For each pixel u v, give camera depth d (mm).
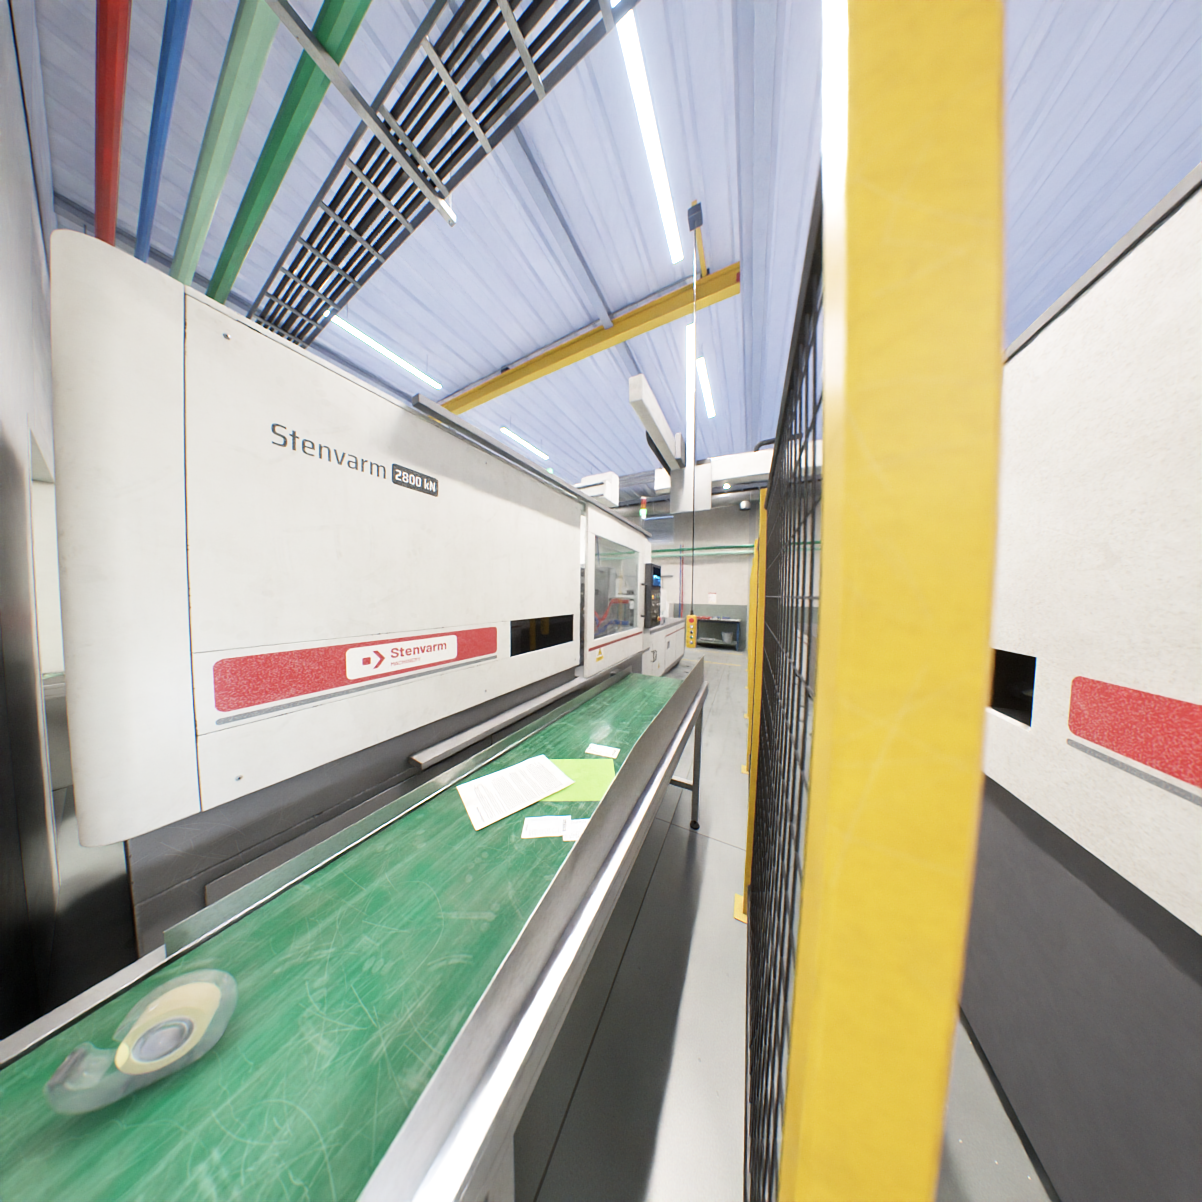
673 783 1784
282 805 756
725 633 7611
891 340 114
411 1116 246
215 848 652
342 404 821
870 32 113
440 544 1116
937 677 111
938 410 109
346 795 886
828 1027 130
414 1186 248
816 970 135
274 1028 353
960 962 110
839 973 128
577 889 510
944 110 104
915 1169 115
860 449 121
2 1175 248
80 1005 358
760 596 1181
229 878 667
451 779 857
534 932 402
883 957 120
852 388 122
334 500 815
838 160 131
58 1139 268
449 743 1156
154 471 550
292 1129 282
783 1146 176
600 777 907
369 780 944
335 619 827
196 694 605
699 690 1747
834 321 140
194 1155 265
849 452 124
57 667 1876
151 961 408
